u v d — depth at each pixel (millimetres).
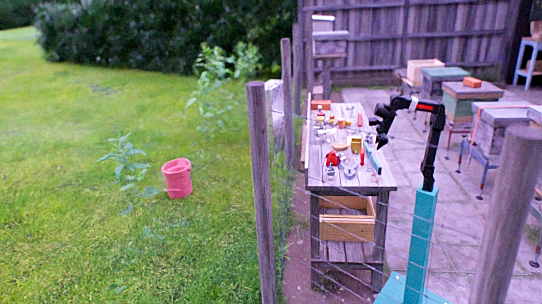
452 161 3928
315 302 2234
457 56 6856
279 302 2221
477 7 6486
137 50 11137
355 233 2345
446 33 6691
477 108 3262
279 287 2211
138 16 10142
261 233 1947
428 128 4900
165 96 7380
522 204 965
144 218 3197
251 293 2302
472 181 3500
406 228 2871
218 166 4108
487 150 3129
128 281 2475
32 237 3041
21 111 6879
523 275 2342
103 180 3983
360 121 2699
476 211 3028
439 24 6675
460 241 2687
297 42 5218
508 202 982
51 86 9118
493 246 1049
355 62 7128
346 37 4697
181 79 8983
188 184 3458
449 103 3993
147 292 2371
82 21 10995
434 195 1758
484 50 6751
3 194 3768
